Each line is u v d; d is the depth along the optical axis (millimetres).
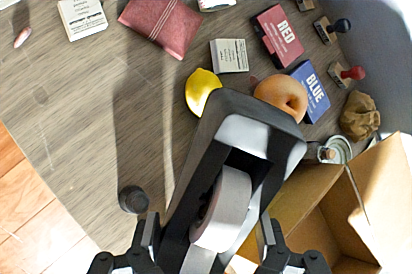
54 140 400
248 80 547
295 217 459
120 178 444
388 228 546
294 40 571
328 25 613
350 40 664
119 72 442
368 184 513
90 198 423
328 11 659
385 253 566
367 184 513
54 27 396
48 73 395
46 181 395
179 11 471
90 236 422
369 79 688
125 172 448
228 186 196
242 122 178
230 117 177
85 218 419
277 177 198
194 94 455
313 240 623
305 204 472
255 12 555
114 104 440
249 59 548
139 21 441
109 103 436
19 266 1109
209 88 452
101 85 430
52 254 1180
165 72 475
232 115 176
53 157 400
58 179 402
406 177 512
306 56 615
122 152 446
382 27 582
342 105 668
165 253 223
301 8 598
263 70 562
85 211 420
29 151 384
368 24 604
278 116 200
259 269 164
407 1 504
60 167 404
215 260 229
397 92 647
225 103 189
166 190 477
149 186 465
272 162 196
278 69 574
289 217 467
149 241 193
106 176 435
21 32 367
